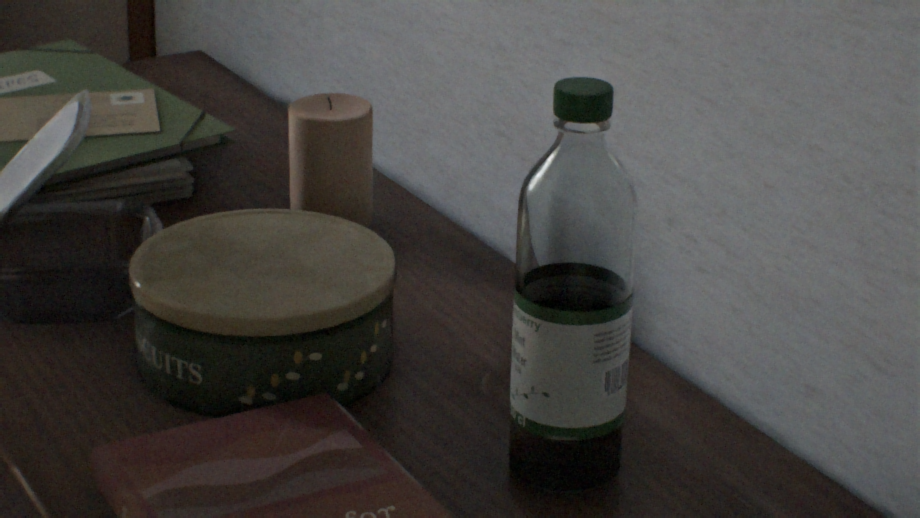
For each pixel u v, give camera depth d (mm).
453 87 1487
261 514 1036
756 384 1216
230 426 1126
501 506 1102
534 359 1084
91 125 1555
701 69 1199
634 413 1210
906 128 1042
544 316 1068
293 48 1735
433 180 1547
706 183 1220
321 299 1185
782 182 1151
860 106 1073
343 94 1472
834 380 1144
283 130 1677
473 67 1453
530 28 1369
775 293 1179
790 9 1110
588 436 1098
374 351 1218
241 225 1291
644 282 1306
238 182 1561
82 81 1666
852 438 1139
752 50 1150
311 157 1432
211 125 1566
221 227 1287
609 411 1099
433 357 1277
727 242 1213
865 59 1061
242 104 1739
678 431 1189
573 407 1088
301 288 1200
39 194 1465
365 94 1624
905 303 1073
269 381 1176
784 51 1123
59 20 3343
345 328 1186
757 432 1190
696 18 1193
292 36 1731
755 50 1147
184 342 1177
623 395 1108
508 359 1277
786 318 1174
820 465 1172
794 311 1166
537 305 1069
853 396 1131
